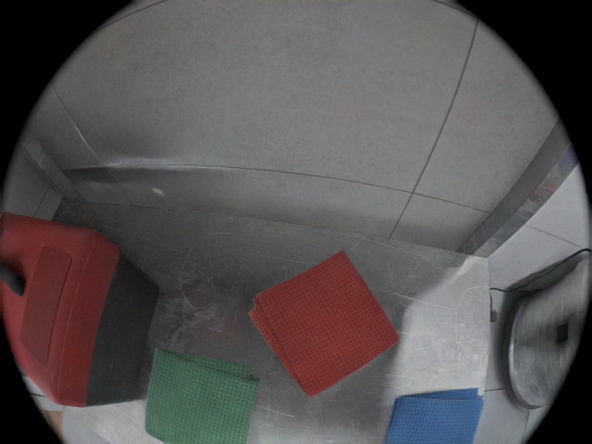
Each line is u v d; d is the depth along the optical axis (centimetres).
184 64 24.4
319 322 34.8
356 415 30.2
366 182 39.6
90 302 22.3
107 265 24.9
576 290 27.8
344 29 18.7
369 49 20.3
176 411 29.9
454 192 36.0
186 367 32.6
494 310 56.2
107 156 42.4
